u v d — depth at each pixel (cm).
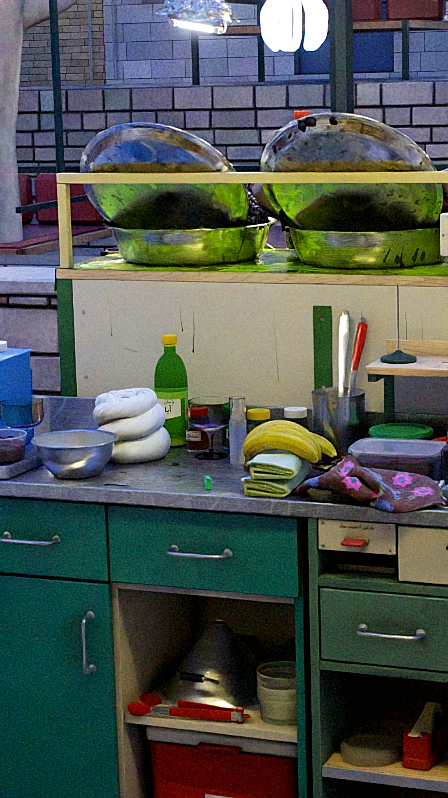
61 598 352.9
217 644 362.2
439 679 325.2
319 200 377.1
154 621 367.8
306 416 372.1
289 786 351.2
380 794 375.8
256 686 360.8
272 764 351.4
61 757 359.5
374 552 325.2
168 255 391.5
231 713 348.3
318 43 412.3
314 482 326.3
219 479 347.5
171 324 386.5
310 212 380.6
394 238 373.3
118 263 401.2
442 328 364.4
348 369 373.4
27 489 349.2
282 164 372.1
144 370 390.9
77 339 395.5
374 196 371.9
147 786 368.0
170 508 341.1
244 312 379.7
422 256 378.1
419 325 366.1
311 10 404.0
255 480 332.6
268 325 378.3
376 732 353.7
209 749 354.2
